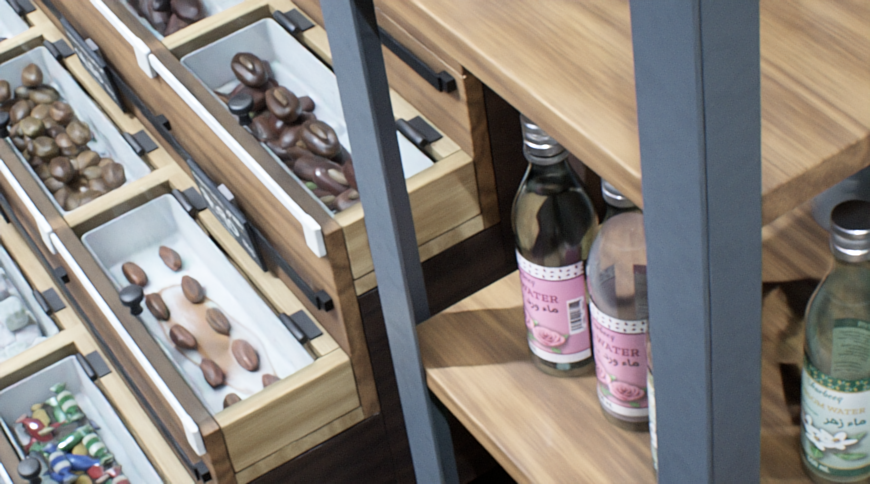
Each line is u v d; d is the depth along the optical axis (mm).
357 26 1158
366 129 1226
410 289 1382
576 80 963
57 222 1728
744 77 799
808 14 966
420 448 1462
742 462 971
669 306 912
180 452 1530
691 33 769
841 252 1063
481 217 1487
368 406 1542
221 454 1483
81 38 1841
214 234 1672
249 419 1478
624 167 899
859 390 1114
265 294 1595
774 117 903
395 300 1342
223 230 1666
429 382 1372
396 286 1324
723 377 917
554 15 1015
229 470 1499
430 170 1445
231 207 1569
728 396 929
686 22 769
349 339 1486
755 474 985
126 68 1782
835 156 873
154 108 1749
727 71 791
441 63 1418
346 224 1415
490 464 1672
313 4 1635
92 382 1755
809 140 883
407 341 1361
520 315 1388
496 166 1463
